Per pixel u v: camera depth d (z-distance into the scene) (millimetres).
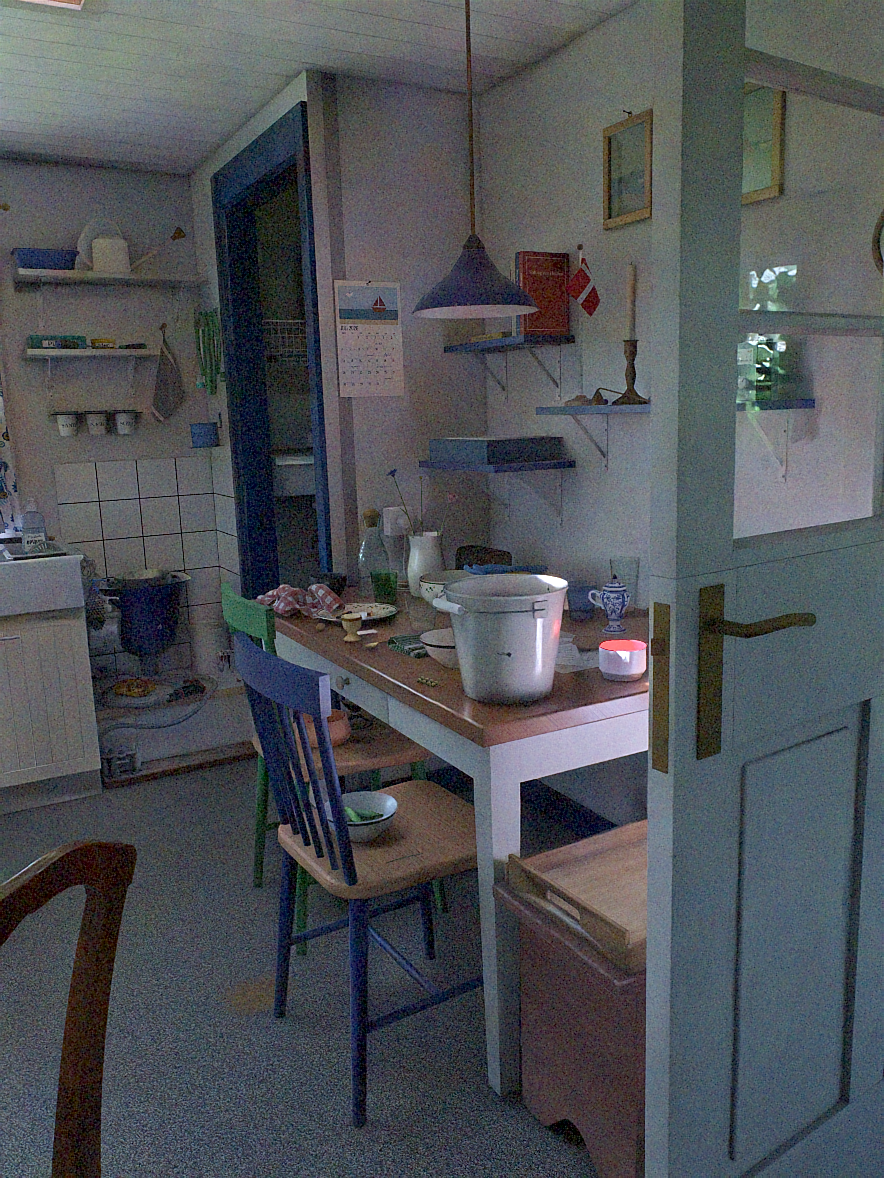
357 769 2259
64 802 3208
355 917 1676
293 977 2168
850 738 1312
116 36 2321
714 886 1156
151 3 2143
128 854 764
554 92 2531
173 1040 1962
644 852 1738
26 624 3020
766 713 1170
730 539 1084
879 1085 1473
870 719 1313
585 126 2437
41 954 2295
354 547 2868
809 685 1215
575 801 2840
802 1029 1330
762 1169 1311
